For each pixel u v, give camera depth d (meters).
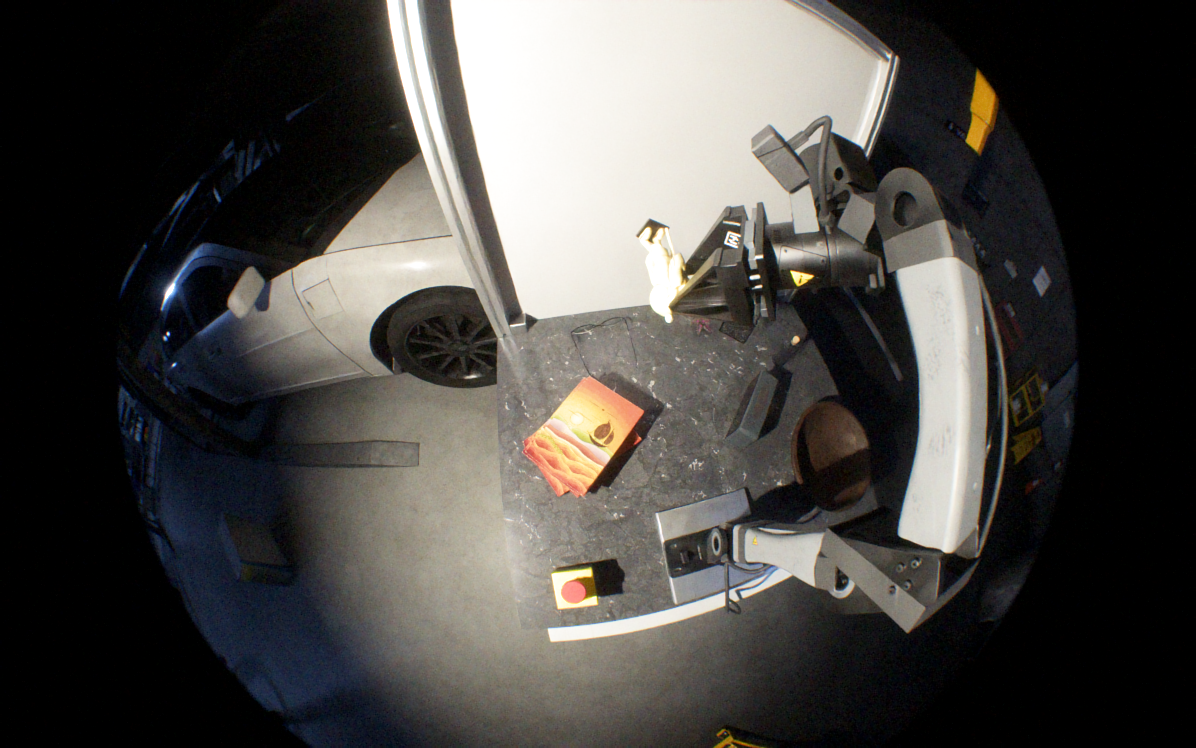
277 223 1.156
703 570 0.427
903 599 0.059
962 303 0.065
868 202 0.128
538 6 0.172
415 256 0.767
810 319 1.656
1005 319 1.179
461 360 1.235
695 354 0.684
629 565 0.452
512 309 0.692
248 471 1.009
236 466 0.996
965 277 0.064
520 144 0.366
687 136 0.384
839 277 0.179
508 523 0.492
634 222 0.537
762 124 0.354
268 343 0.735
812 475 0.506
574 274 0.633
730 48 0.234
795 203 0.168
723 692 0.618
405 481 1.156
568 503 0.515
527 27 0.200
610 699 0.651
